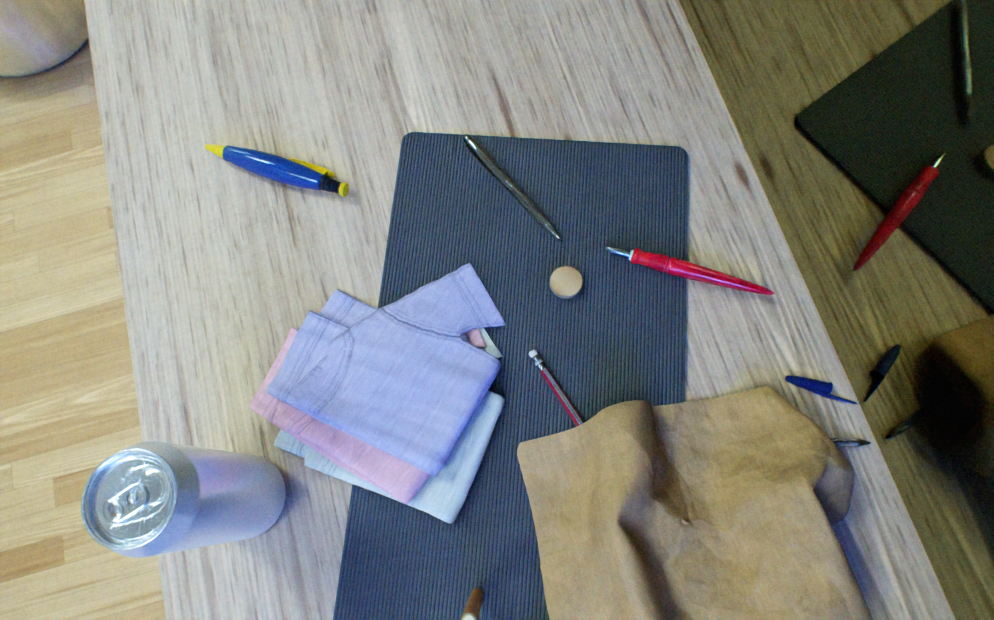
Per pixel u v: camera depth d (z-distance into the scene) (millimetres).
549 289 505
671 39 564
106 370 1079
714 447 459
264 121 566
